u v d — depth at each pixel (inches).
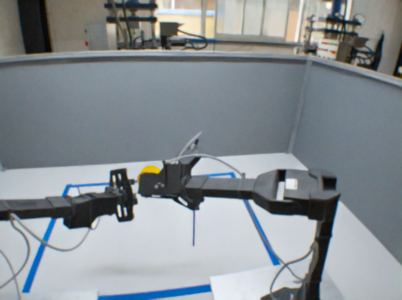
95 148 46.61
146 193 19.22
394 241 29.40
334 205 13.83
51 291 24.14
